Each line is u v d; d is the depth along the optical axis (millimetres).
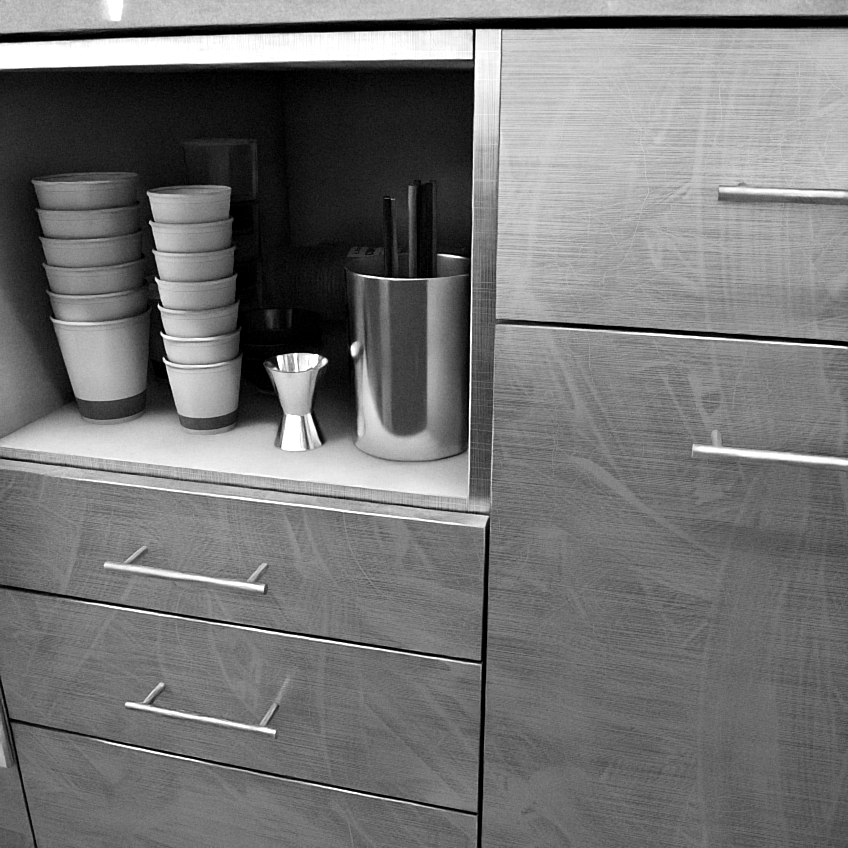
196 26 530
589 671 635
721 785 638
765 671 600
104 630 741
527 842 701
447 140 1180
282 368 732
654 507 582
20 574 745
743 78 487
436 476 671
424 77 1161
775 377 535
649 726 637
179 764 770
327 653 689
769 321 525
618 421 569
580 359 562
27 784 832
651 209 522
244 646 708
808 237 505
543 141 525
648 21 500
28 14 548
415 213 660
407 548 640
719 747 628
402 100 1178
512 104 522
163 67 664
